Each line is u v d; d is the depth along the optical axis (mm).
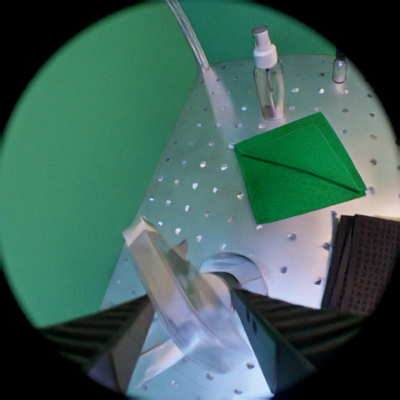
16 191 216
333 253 242
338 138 277
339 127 291
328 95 317
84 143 287
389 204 224
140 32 313
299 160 290
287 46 370
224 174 358
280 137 318
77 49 231
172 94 434
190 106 467
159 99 403
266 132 335
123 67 309
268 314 59
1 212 200
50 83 218
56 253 281
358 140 271
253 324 59
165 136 448
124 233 101
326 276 236
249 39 388
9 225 213
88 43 242
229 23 364
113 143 333
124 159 362
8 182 204
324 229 257
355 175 249
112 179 349
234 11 330
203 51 463
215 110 425
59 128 248
